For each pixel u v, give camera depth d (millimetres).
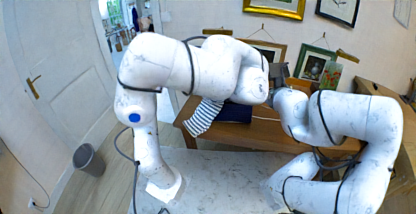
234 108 563
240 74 291
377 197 65
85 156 912
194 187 494
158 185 382
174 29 814
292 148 530
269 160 580
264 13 613
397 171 204
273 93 367
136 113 192
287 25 637
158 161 327
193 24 769
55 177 636
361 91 609
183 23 776
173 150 628
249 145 581
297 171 267
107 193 834
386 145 95
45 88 536
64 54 671
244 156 604
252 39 736
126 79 163
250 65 280
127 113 186
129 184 945
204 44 234
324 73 629
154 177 332
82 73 919
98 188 845
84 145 894
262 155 602
